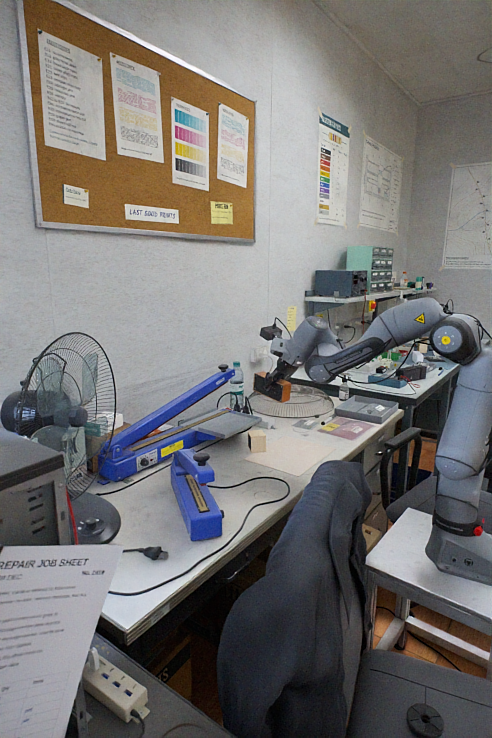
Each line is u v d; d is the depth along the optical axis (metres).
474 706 1.007
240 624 0.696
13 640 0.512
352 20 2.559
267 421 1.838
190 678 1.473
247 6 1.947
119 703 0.665
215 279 2.020
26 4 1.216
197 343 1.981
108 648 0.789
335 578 0.816
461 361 1.169
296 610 0.677
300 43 2.308
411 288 3.598
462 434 1.191
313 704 0.726
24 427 1.005
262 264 2.301
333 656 0.723
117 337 1.626
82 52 1.361
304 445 1.679
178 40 1.667
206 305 1.995
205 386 1.688
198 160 1.816
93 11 1.385
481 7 2.420
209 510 1.104
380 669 1.109
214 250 1.988
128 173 1.554
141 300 1.692
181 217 1.784
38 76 1.267
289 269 2.521
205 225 1.902
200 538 1.087
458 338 1.132
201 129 1.806
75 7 1.322
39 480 0.516
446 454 1.183
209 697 1.506
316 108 2.521
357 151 3.020
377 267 2.828
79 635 0.576
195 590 1.015
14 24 1.210
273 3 2.085
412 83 3.437
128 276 1.629
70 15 1.317
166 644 1.397
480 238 3.768
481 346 1.153
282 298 2.503
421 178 3.953
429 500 1.891
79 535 1.056
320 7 2.393
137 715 0.658
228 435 1.577
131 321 1.668
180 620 0.986
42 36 1.261
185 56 1.705
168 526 1.157
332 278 2.642
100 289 1.541
